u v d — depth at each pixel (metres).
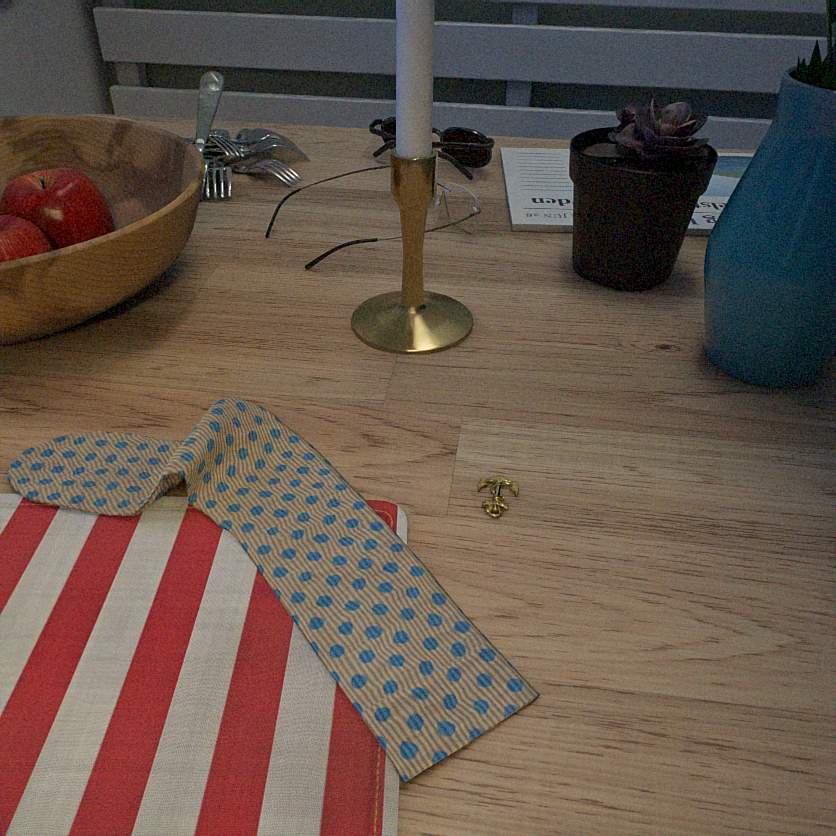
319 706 0.295
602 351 0.508
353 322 0.527
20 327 0.442
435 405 0.457
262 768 0.275
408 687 0.299
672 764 0.282
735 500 0.395
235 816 0.261
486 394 0.467
